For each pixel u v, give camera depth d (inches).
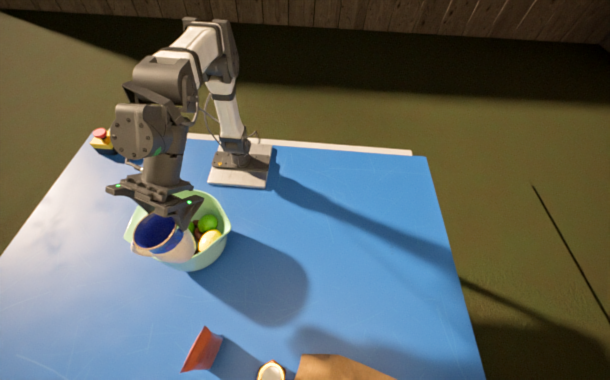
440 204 68.63
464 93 100.05
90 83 94.69
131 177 16.55
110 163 36.54
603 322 53.83
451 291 28.49
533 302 55.54
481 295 55.94
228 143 31.52
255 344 24.99
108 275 28.04
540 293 56.66
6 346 24.14
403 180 36.84
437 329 26.33
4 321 25.26
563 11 116.29
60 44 108.42
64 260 28.76
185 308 26.52
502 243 63.00
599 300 58.28
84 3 121.01
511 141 86.08
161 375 23.37
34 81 94.09
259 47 113.15
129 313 26.07
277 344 25.06
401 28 124.55
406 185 36.37
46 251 29.24
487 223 65.96
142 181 16.48
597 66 115.12
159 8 121.51
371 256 30.38
